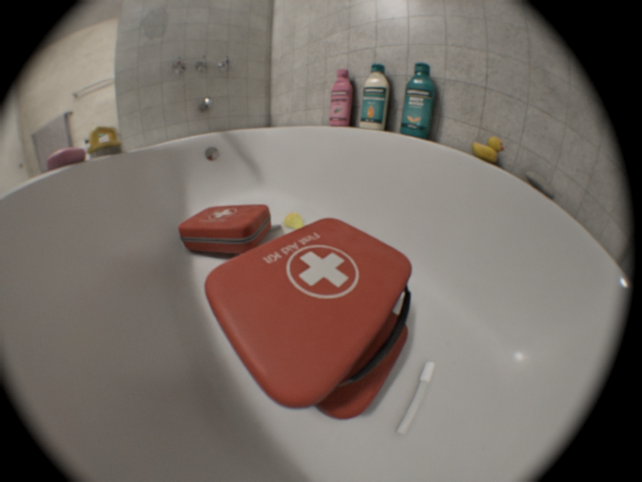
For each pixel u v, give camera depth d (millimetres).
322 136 503
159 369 127
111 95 526
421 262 370
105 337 77
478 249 250
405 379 196
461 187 251
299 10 274
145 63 232
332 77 413
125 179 244
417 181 331
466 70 132
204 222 385
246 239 368
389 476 69
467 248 272
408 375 200
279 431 142
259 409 166
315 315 139
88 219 104
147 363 115
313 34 335
